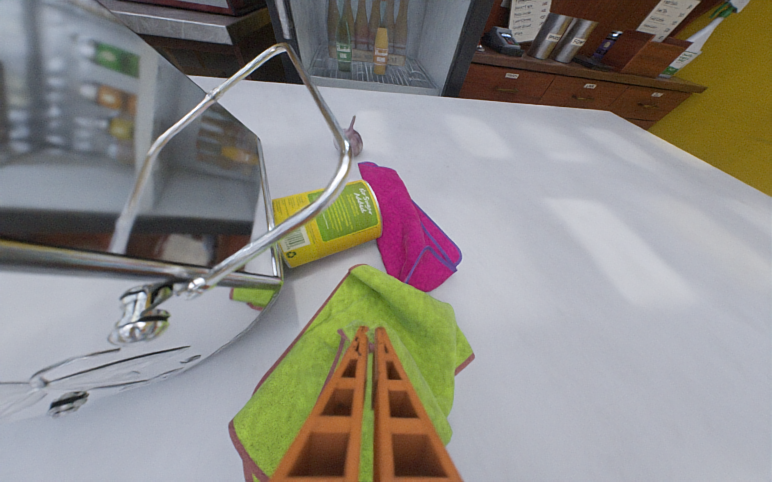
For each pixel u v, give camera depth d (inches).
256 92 18.02
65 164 2.15
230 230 3.63
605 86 35.40
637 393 7.00
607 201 14.27
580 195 14.31
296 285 7.82
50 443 4.78
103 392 4.31
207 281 2.49
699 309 9.52
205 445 5.06
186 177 3.42
